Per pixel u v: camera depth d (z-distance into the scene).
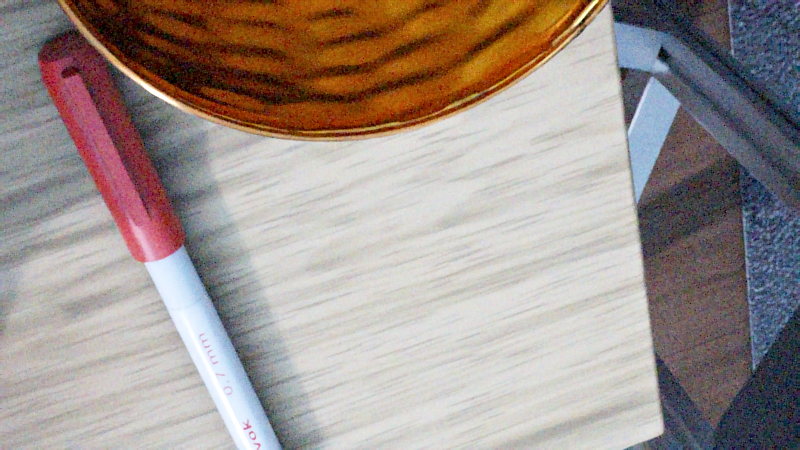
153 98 0.276
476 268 0.324
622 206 0.326
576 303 0.338
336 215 0.304
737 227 1.359
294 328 0.318
